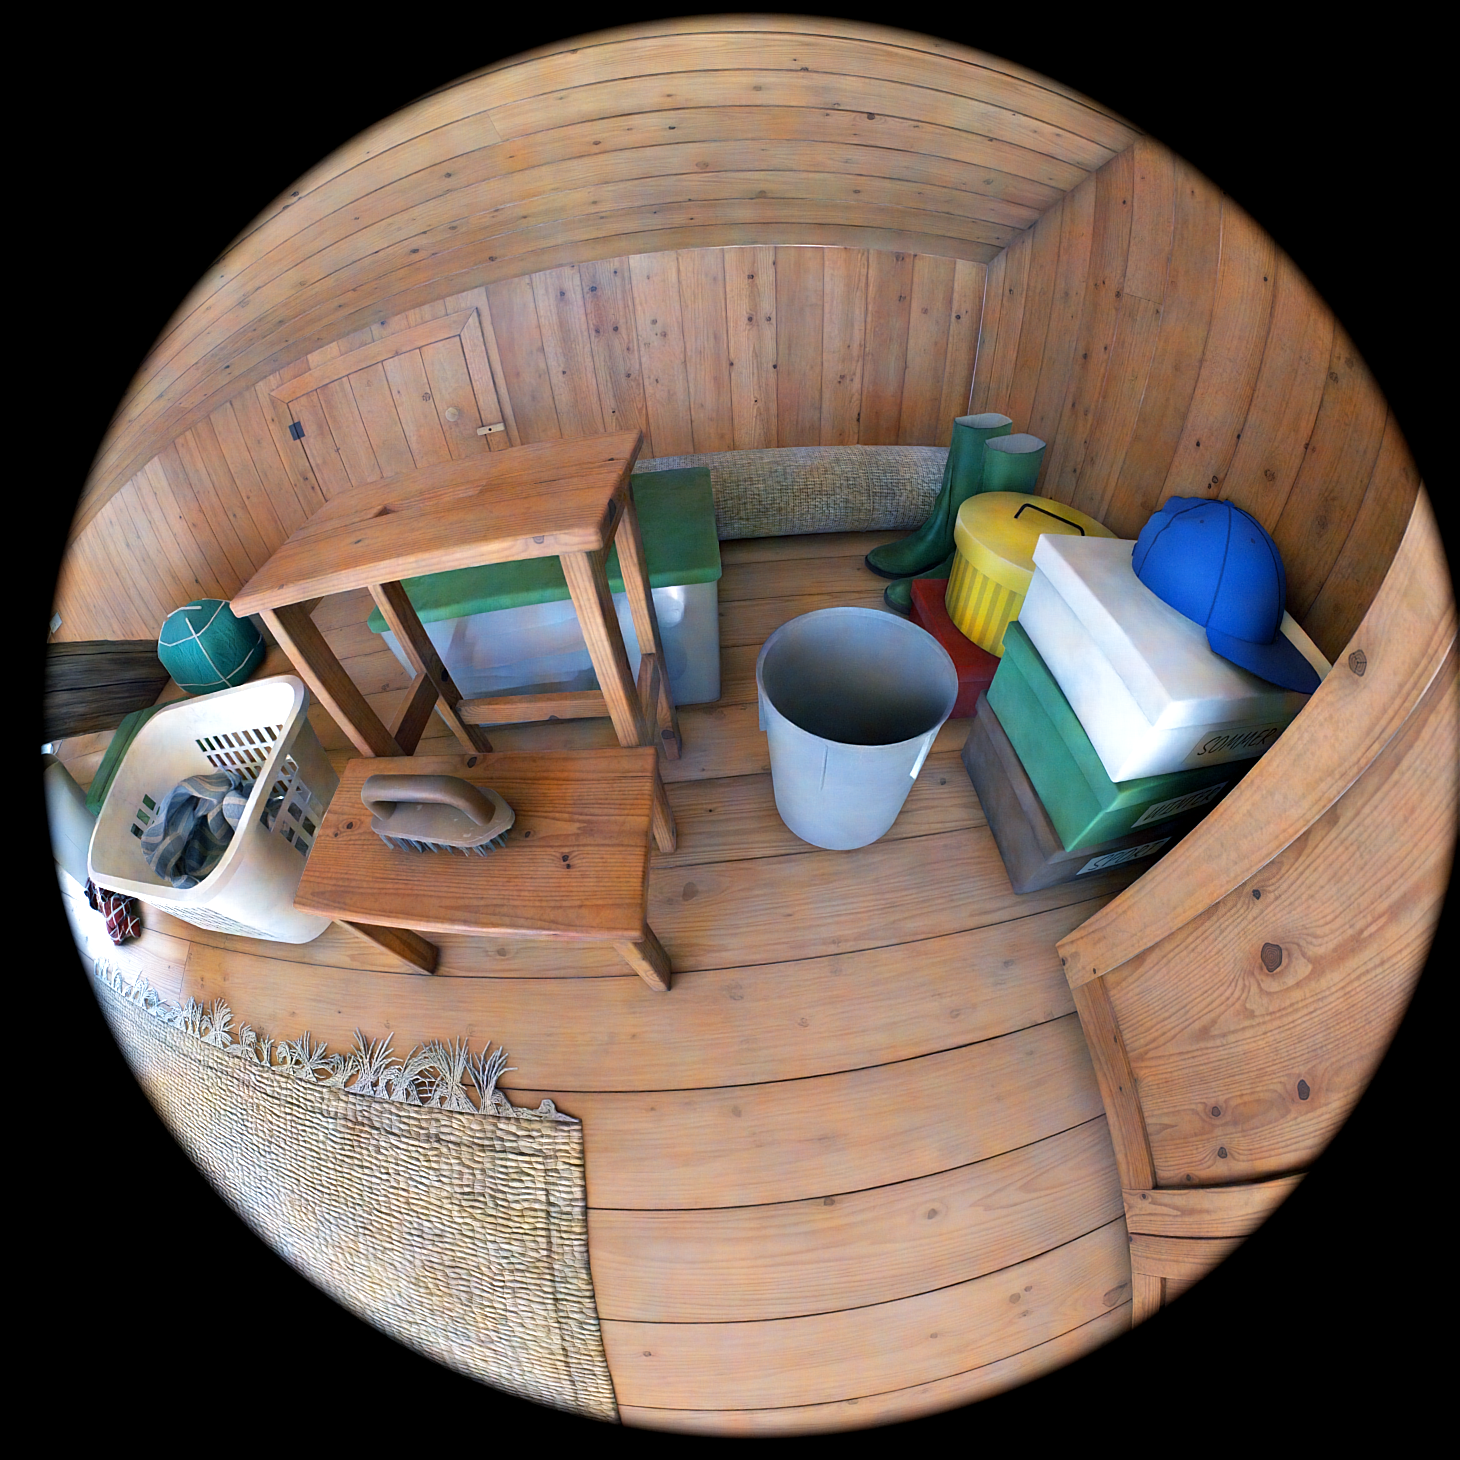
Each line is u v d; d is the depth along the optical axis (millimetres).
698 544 732
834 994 588
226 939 584
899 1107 491
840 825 655
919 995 579
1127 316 586
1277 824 236
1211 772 451
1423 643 112
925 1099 494
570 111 383
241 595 341
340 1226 325
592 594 394
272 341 684
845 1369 269
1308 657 385
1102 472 792
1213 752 423
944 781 786
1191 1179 242
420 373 968
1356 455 275
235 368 691
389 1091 481
